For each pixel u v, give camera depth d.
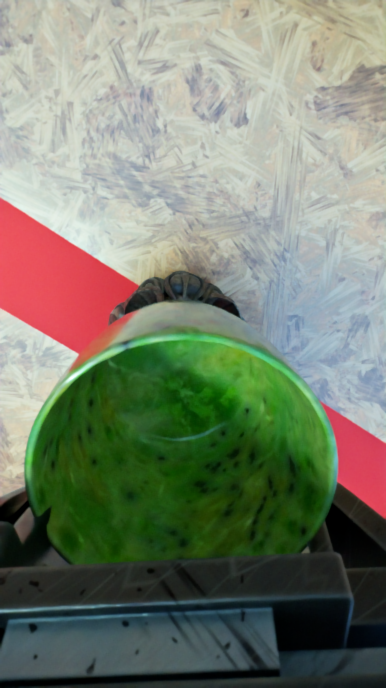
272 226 0.190
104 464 0.137
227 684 0.063
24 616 0.074
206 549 0.122
